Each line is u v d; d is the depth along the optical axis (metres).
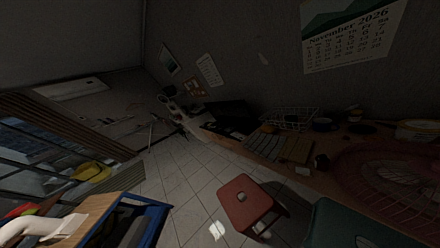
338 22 0.408
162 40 1.189
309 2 0.414
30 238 1.310
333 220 0.434
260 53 0.664
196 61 1.093
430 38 0.330
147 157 2.293
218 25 0.692
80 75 1.829
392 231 0.369
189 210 0.999
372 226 0.392
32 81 1.515
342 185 0.348
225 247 0.706
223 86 1.140
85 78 1.808
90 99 2.018
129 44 1.459
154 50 1.478
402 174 0.305
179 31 0.936
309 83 0.623
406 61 0.383
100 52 1.410
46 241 0.559
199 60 1.054
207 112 1.819
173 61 1.368
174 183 1.365
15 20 0.743
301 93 0.695
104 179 2.033
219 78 1.073
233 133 1.172
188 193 1.167
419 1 0.302
